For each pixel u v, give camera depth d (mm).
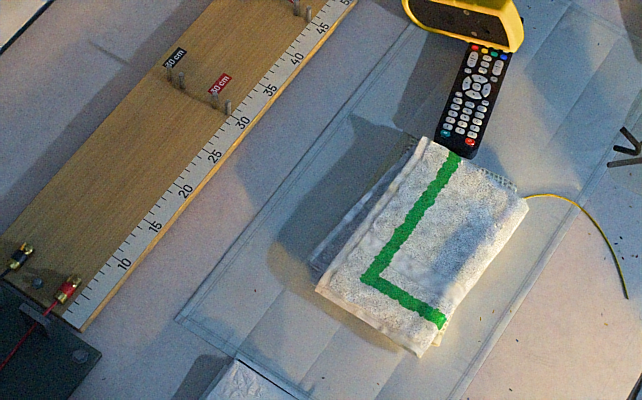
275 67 1302
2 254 1182
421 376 1152
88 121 1274
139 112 1268
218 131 1260
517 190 1255
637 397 1305
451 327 1178
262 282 1193
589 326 1185
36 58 1310
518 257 1217
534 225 1236
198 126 1262
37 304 1172
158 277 1191
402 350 1164
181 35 1318
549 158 1275
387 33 1345
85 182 1225
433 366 1158
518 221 1212
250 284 1191
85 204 1213
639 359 1170
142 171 1234
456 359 1162
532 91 1315
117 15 1342
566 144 1284
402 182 1223
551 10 1370
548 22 1362
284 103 1295
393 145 1274
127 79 1302
